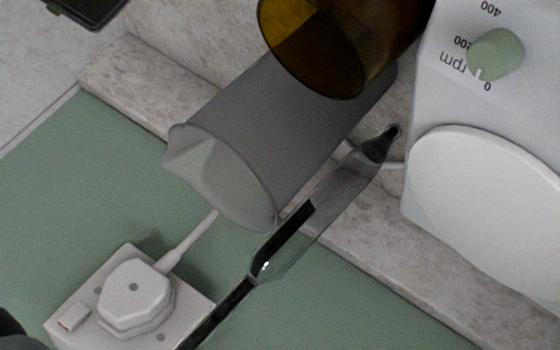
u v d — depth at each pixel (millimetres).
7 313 174
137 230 925
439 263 876
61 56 1037
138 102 980
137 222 929
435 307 856
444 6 647
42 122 997
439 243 886
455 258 877
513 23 626
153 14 973
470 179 701
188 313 844
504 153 661
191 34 953
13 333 171
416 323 864
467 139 675
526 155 656
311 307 877
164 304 834
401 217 901
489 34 622
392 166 869
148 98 982
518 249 719
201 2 907
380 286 883
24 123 997
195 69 990
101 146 974
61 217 937
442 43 656
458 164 699
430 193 742
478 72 622
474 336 845
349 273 891
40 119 999
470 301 857
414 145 717
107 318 827
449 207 739
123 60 1007
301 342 861
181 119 967
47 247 922
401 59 784
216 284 893
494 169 678
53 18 1063
